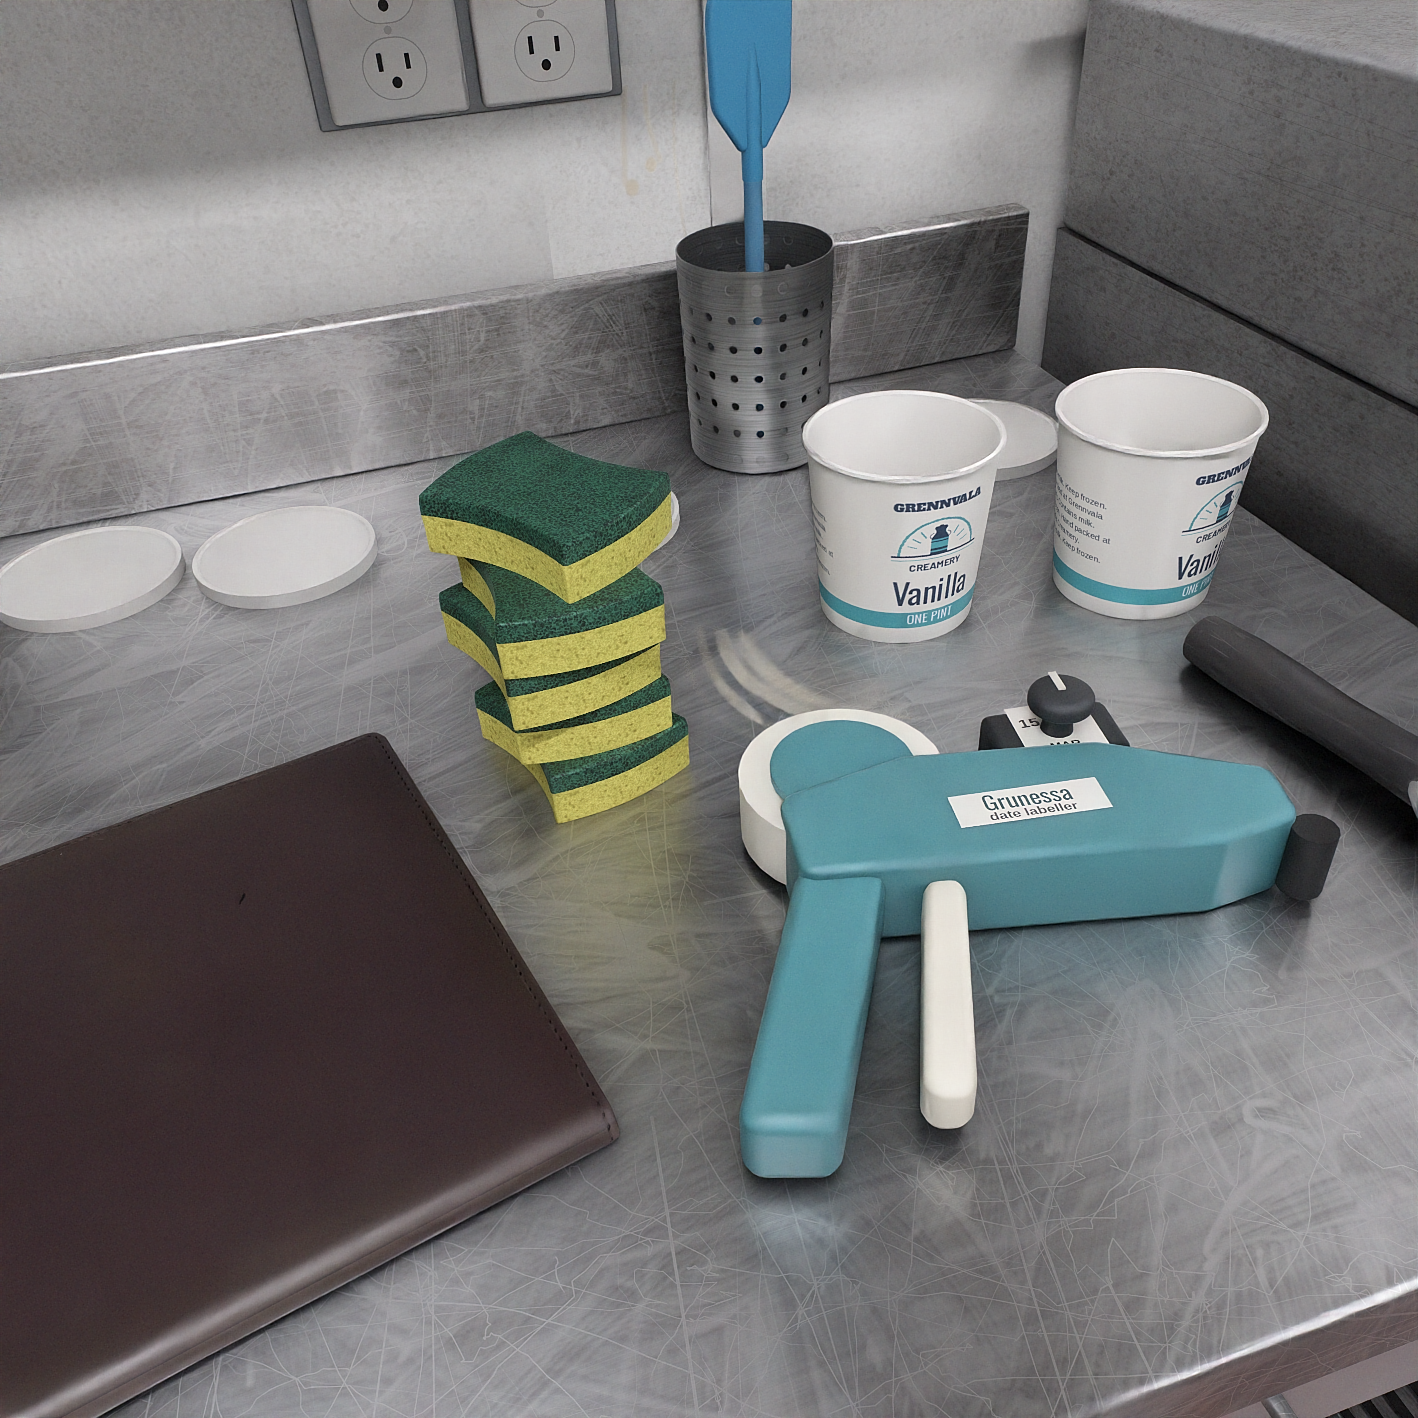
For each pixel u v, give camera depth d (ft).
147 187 2.472
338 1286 1.312
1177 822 1.612
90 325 2.575
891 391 2.223
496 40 2.480
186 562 2.533
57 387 2.515
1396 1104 1.440
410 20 2.417
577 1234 1.362
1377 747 1.802
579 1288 1.315
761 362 2.549
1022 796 1.662
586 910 1.732
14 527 2.639
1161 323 2.770
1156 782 1.672
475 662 2.210
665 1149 1.436
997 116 2.931
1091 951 1.631
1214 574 2.310
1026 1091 1.473
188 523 2.660
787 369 2.570
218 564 2.473
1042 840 1.598
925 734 1.992
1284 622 2.181
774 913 1.710
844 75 2.770
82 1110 1.458
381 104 2.479
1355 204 2.213
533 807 1.903
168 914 1.694
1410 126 2.078
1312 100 2.252
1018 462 2.638
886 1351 1.251
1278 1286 1.285
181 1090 1.471
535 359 2.785
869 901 1.556
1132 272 2.825
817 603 2.303
